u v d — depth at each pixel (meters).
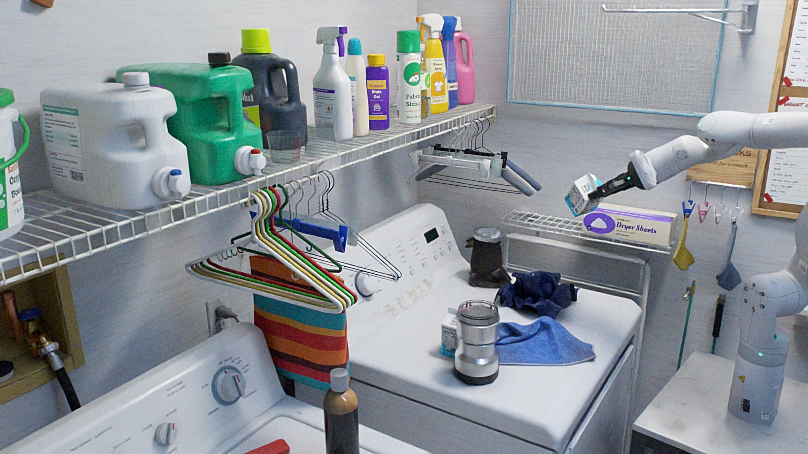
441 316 1.756
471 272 1.981
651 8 1.790
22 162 1.173
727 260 1.773
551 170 2.081
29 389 1.250
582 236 2.087
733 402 1.428
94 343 1.359
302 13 1.718
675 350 2.026
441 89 1.911
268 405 1.402
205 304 1.601
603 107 1.869
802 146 1.184
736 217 1.756
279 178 1.750
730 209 1.762
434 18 1.846
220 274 1.399
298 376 1.433
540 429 1.316
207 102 1.186
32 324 1.281
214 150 1.172
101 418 1.123
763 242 1.803
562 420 1.341
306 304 1.257
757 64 1.691
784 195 1.733
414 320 1.736
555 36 1.954
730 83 1.737
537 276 1.779
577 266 2.126
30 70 1.158
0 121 0.901
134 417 1.167
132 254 1.400
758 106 1.717
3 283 0.883
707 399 1.490
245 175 1.236
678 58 1.788
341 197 1.999
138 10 1.316
